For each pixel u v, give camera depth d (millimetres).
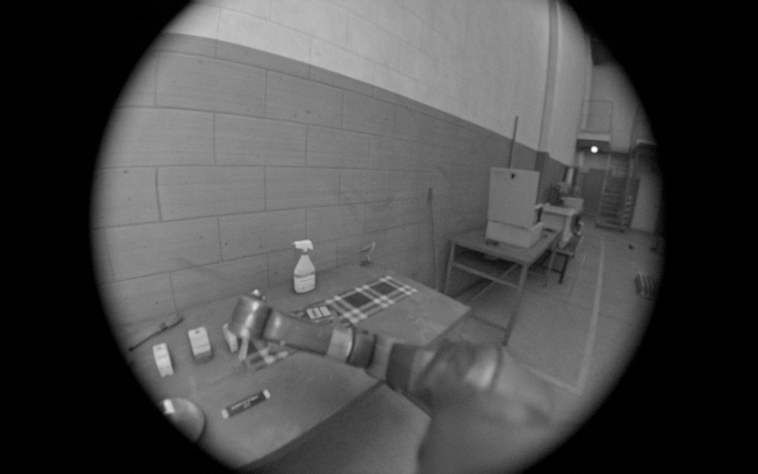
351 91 1280
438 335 900
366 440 1234
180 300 919
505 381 207
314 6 1027
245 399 571
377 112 1436
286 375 670
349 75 1248
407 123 1637
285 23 964
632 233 7161
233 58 868
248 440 471
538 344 2074
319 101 1168
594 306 2717
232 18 820
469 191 2505
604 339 2097
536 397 212
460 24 1821
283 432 506
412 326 940
